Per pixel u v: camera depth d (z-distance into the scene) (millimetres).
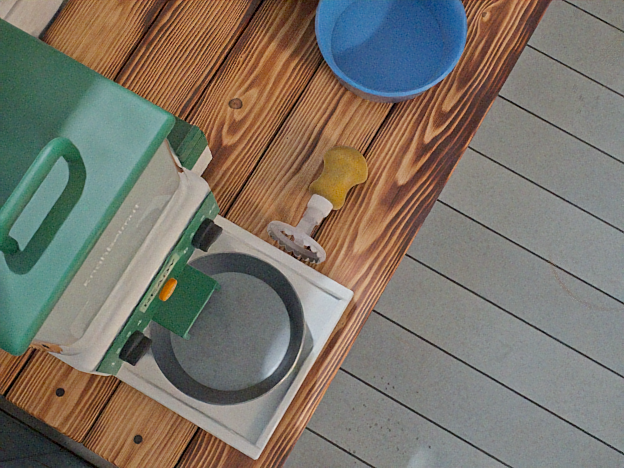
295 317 834
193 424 848
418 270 1157
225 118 911
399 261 885
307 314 860
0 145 552
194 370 842
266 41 930
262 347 848
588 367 1136
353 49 920
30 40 567
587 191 1184
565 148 1196
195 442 845
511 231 1170
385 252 886
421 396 1124
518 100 1208
